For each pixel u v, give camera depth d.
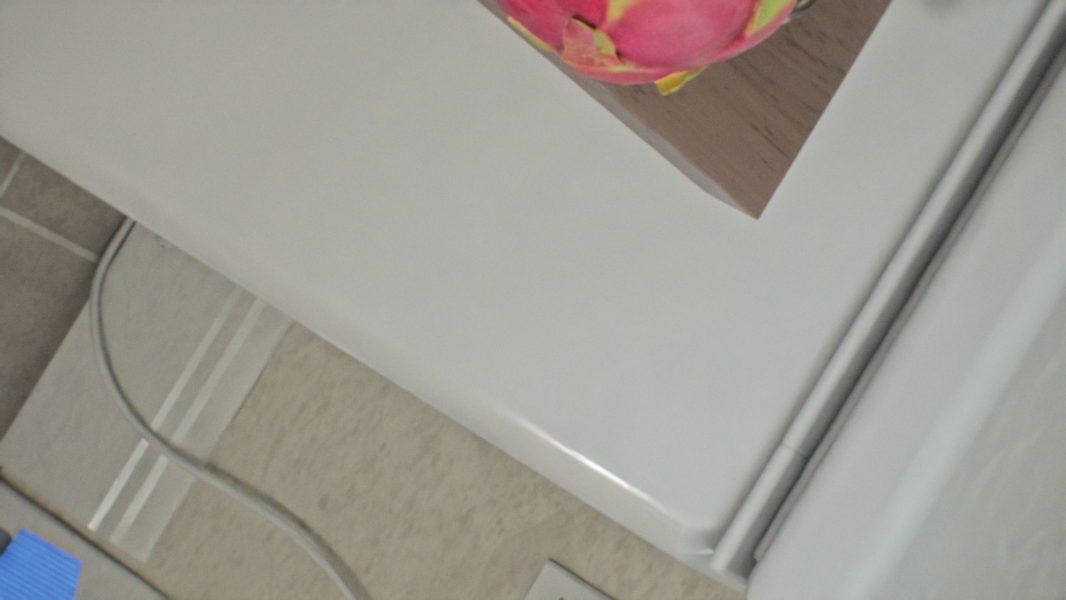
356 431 1.946
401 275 1.183
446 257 1.177
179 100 1.251
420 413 1.930
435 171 1.190
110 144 1.260
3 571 0.105
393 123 1.204
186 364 1.994
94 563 1.984
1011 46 1.111
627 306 1.138
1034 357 1.088
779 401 1.107
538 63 1.184
